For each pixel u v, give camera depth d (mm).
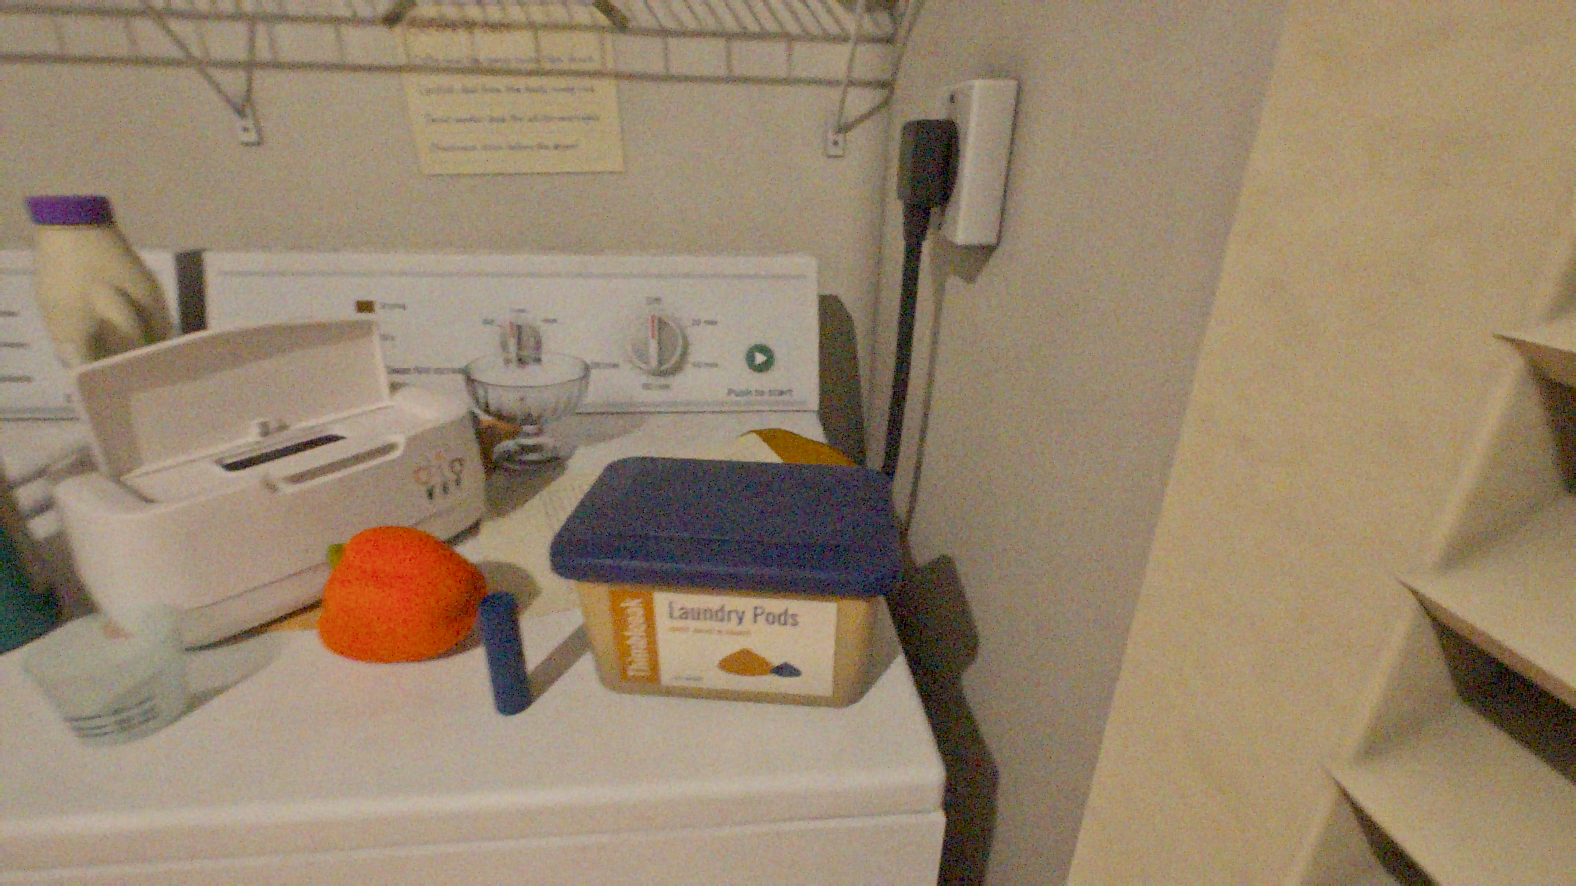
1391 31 89
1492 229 78
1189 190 338
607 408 829
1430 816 90
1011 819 563
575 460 710
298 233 935
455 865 358
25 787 345
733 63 903
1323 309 100
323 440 591
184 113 871
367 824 342
